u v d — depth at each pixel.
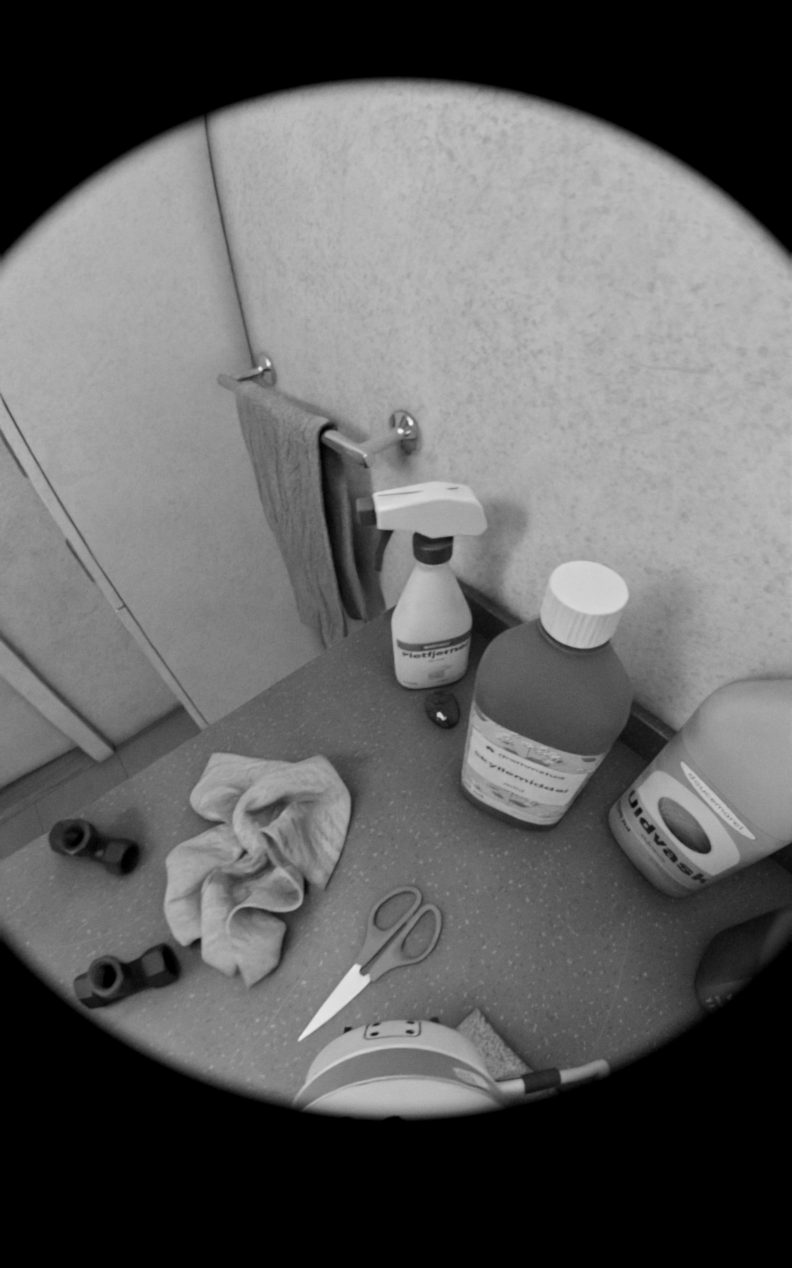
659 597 0.344
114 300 0.511
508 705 0.269
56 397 0.528
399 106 0.277
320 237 0.423
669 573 0.327
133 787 0.429
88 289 0.485
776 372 0.211
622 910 0.337
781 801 0.211
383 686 0.501
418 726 0.465
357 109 0.303
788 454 0.227
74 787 1.329
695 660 0.345
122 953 0.325
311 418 0.484
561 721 0.254
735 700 0.237
